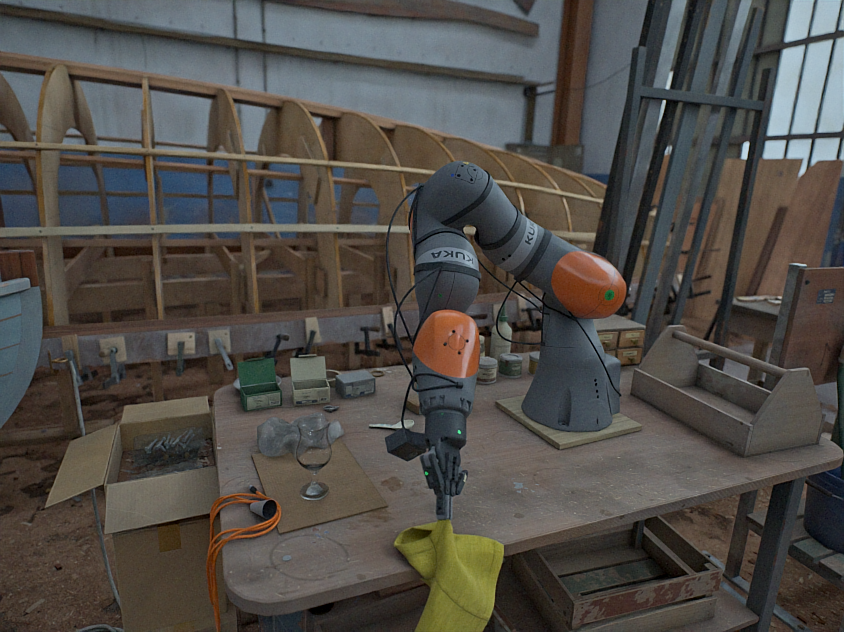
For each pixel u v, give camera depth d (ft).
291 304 18.823
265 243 9.594
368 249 15.408
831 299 5.559
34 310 5.090
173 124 18.428
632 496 3.629
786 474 4.034
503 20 21.597
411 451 3.201
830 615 5.827
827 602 6.007
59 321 7.782
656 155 8.178
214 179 19.335
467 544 3.051
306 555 2.952
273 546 3.013
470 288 3.541
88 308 10.104
